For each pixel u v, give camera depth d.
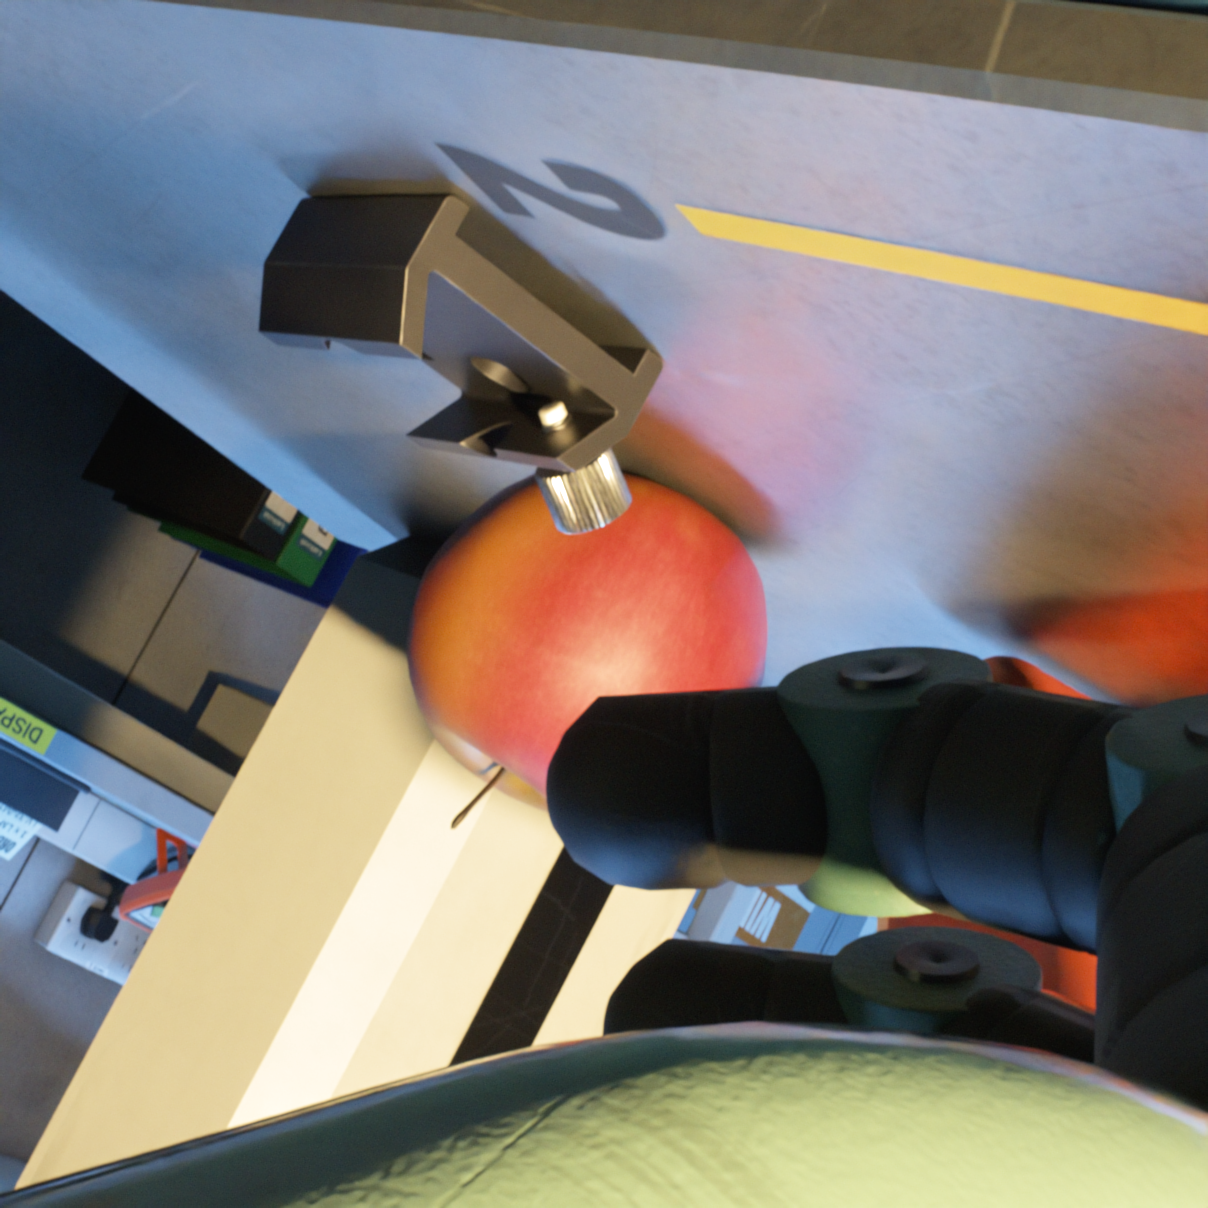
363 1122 0.060
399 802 0.519
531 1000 0.549
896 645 0.428
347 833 0.523
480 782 0.522
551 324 0.324
